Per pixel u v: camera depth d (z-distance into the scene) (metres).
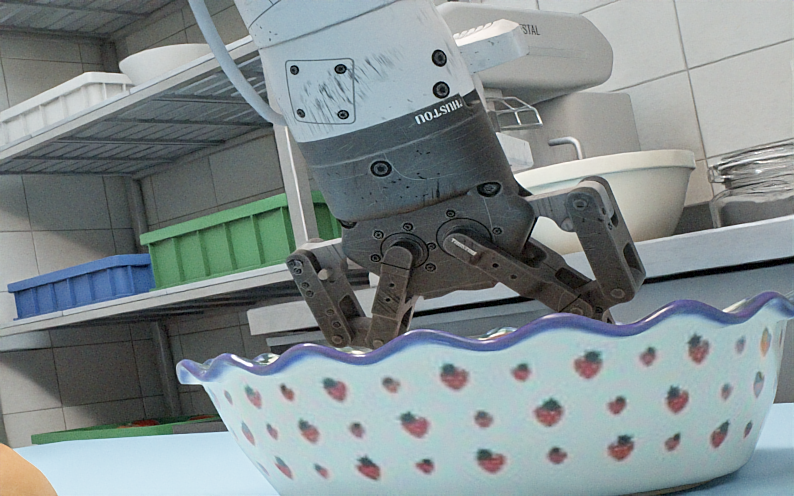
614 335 0.453
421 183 0.502
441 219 0.531
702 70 1.768
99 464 1.096
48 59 2.763
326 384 0.495
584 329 0.454
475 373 0.467
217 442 1.229
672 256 1.167
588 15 1.896
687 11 1.778
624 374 0.466
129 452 1.231
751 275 1.136
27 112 2.403
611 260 0.505
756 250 1.108
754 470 0.556
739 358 0.488
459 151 0.502
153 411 2.758
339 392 0.493
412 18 0.491
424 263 0.544
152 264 2.126
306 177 1.758
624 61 1.856
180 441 1.330
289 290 2.164
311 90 0.501
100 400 2.685
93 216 2.758
